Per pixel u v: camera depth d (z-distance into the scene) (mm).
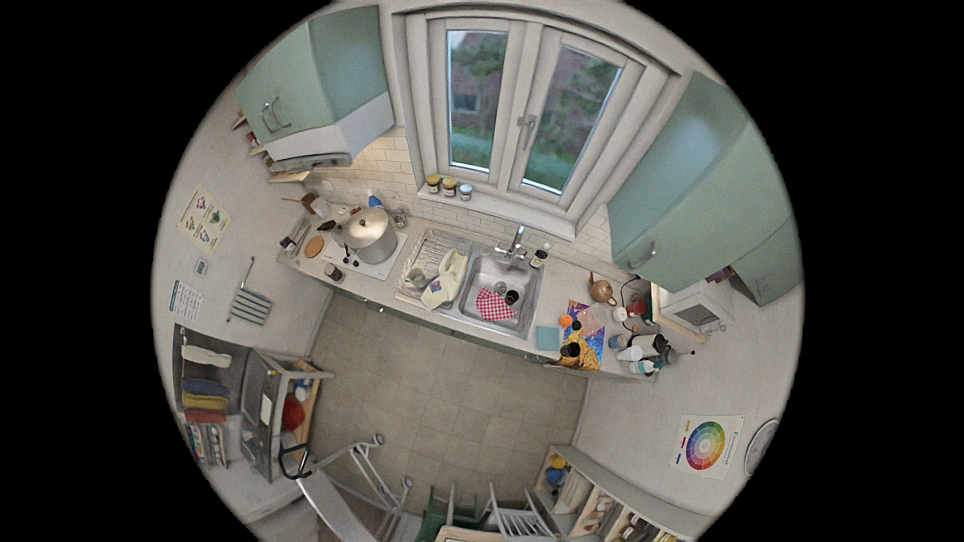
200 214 297
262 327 1040
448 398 1700
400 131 651
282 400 951
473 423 1635
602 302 1064
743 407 245
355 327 1848
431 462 1472
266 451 667
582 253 1069
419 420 1609
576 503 863
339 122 371
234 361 733
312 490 588
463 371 1793
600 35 161
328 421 1488
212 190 331
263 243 913
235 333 758
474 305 1265
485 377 1786
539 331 1028
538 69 383
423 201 1072
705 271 406
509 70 415
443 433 1584
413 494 1320
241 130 320
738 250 252
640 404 1018
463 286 1102
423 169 950
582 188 778
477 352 1860
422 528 761
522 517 967
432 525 904
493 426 1634
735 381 363
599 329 1068
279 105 235
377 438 1430
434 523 914
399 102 521
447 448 1535
